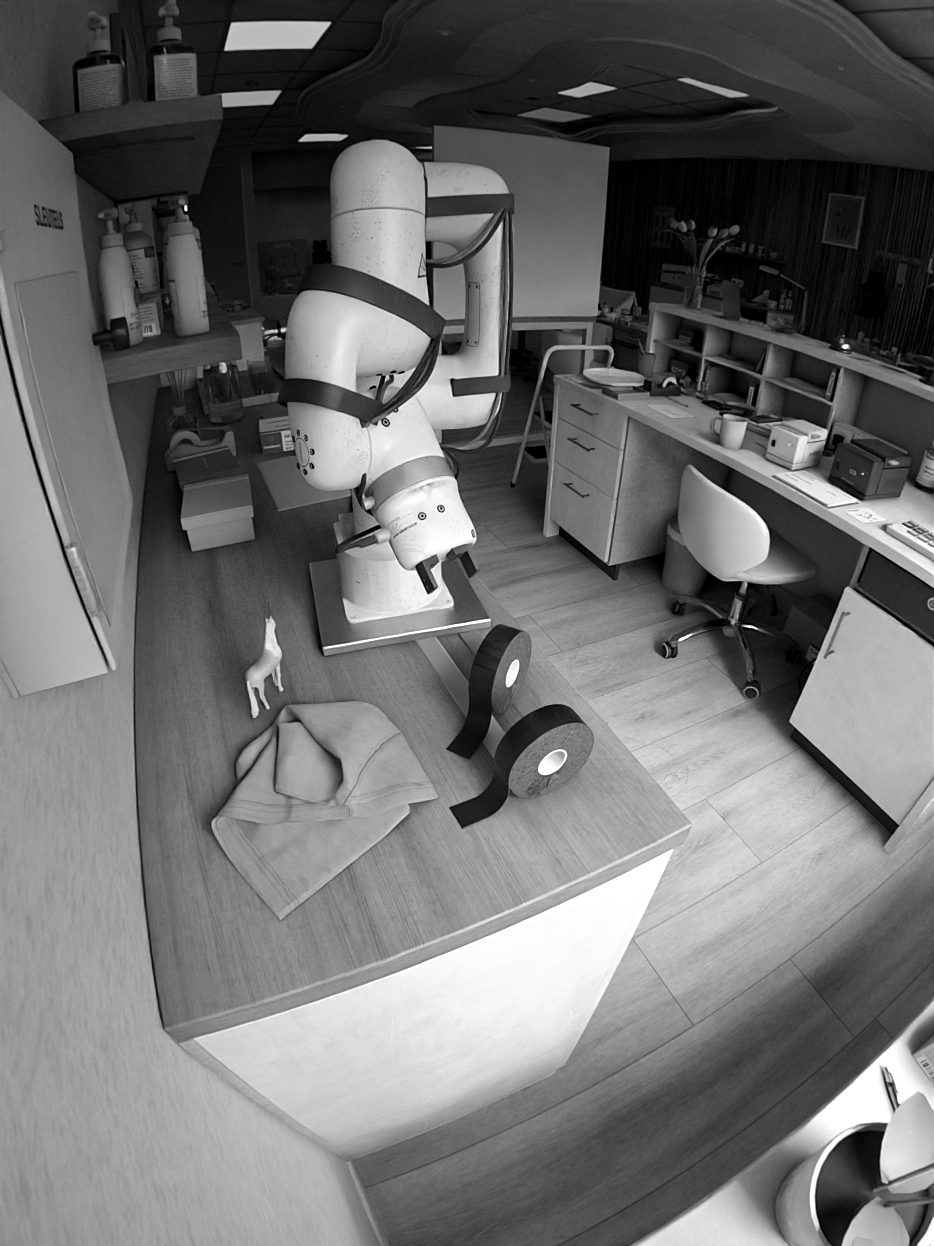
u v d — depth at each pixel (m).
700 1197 0.817
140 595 0.762
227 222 6.145
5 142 0.168
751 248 5.205
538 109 4.529
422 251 0.439
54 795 0.308
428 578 0.497
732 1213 0.486
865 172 3.882
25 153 0.199
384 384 0.487
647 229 6.581
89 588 0.269
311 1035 0.426
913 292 3.982
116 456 0.430
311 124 4.345
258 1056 0.414
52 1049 0.193
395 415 0.483
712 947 1.260
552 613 2.332
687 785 1.660
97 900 0.322
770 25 1.665
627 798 0.519
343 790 0.496
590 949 0.574
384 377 0.502
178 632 0.697
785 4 1.431
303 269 7.912
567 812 0.507
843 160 3.981
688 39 2.074
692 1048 1.069
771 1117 0.929
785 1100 0.954
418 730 0.582
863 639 1.412
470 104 3.846
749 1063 1.030
